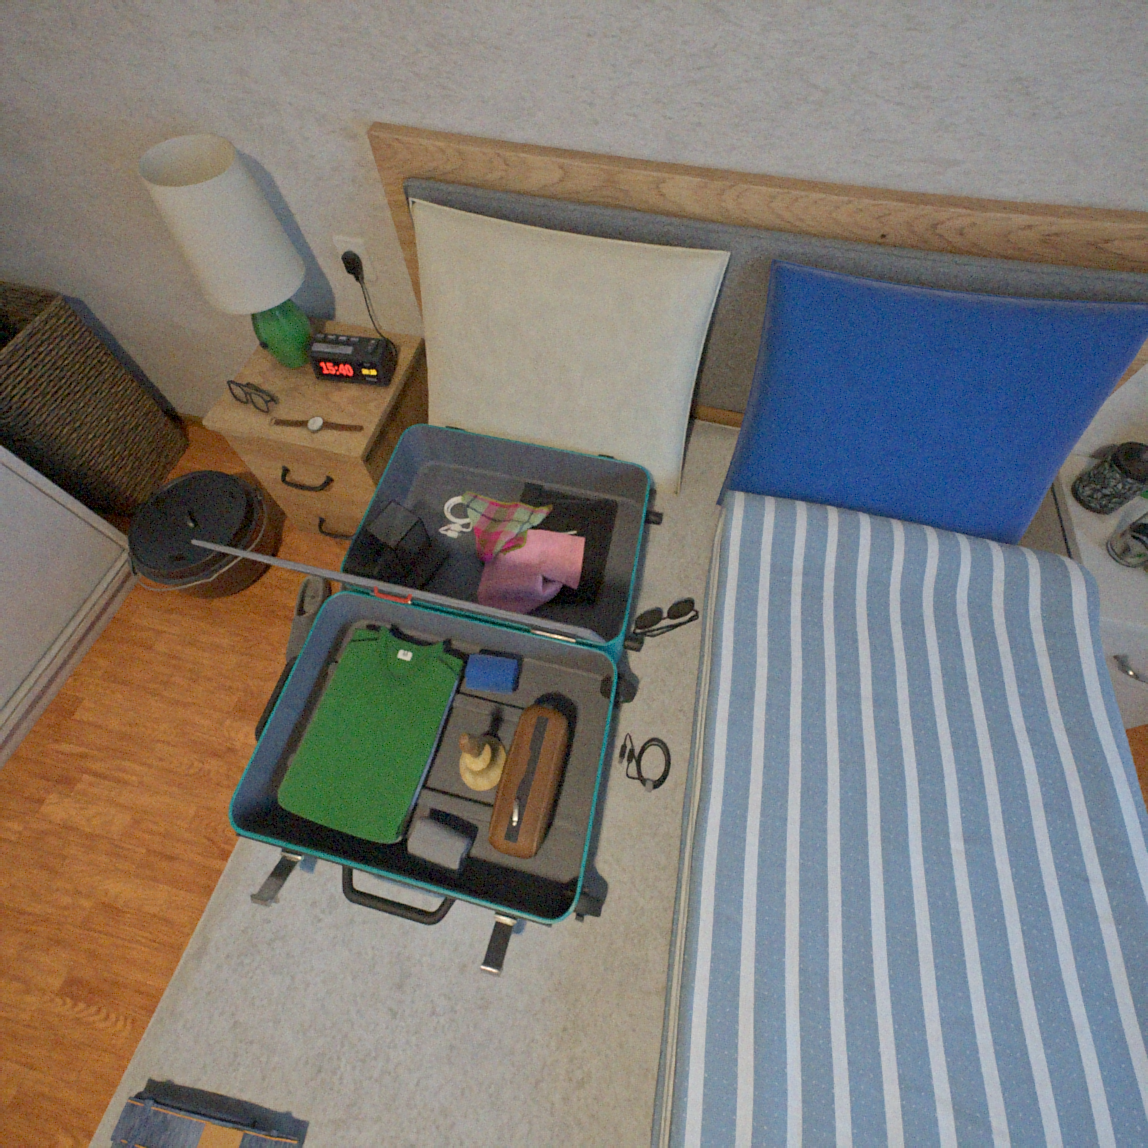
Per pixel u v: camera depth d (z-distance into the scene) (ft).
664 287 2.832
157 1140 2.115
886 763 2.494
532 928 2.497
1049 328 2.621
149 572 4.692
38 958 3.968
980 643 2.770
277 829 2.638
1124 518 3.455
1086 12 2.184
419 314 4.196
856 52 2.409
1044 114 2.436
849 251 2.810
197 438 6.275
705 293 2.868
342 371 3.965
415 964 2.437
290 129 3.305
